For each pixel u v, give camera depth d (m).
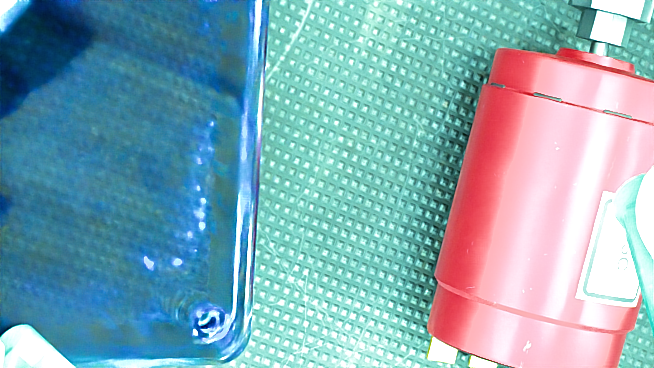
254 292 0.273
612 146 0.252
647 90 0.253
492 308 0.257
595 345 0.258
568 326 0.255
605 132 0.251
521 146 0.255
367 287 0.280
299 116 0.271
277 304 0.275
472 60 0.280
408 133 0.278
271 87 0.269
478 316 0.258
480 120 0.265
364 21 0.272
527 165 0.254
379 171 0.277
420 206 0.281
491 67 0.281
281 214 0.273
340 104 0.273
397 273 0.282
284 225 0.273
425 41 0.276
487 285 0.257
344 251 0.278
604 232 0.253
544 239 0.253
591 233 0.253
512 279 0.255
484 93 0.266
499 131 0.259
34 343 0.115
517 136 0.256
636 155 0.253
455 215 0.266
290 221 0.273
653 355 0.302
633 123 0.252
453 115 0.280
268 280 0.274
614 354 0.263
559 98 0.253
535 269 0.254
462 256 0.261
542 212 0.253
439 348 0.280
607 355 0.261
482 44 0.280
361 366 0.282
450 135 0.281
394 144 0.277
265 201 0.271
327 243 0.276
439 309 0.267
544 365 0.255
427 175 0.280
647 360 0.301
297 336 0.277
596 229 0.253
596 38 0.264
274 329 0.276
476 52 0.280
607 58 0.262
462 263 0.261
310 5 0.268
